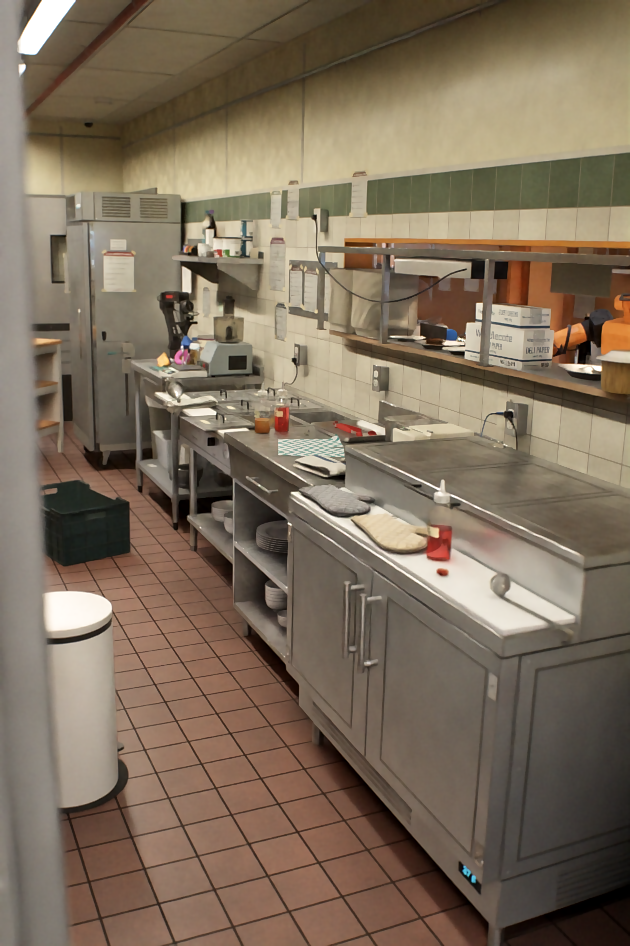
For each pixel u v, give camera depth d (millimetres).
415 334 4510
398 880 2472
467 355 3315
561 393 2970
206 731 3221
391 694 2411
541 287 6722
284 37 4626
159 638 3972
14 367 765
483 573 2261
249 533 3960
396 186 3838
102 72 5672
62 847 897
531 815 2076
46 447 7559
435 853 2359
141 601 4376
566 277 2859
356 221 4197
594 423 2836
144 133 7570
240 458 3717
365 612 2410
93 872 2470
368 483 2886
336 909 2355
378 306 3919
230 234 5792
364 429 3937
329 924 2301
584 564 1967
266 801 2820
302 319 4851
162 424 6495
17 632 818
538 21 2913
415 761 2317
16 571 805
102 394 6691
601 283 2716
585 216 2795
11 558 801
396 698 2387
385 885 2451
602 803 2166
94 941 2218
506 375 3238
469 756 2078
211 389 5417
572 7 2761
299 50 4621
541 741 2034
